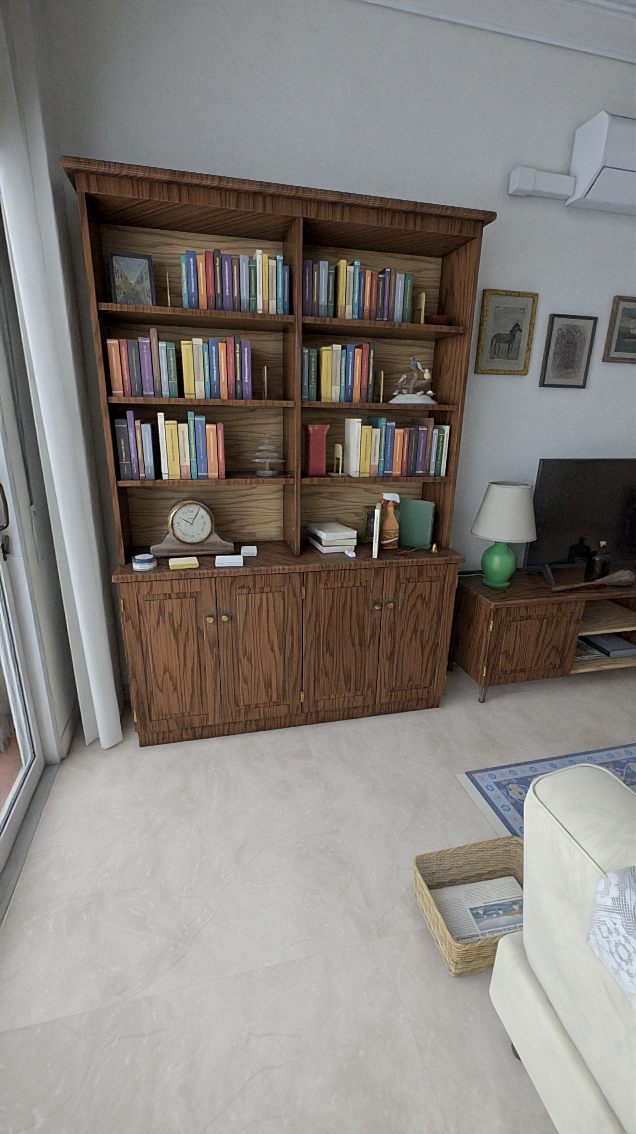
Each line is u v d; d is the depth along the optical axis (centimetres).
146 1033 115.0
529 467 260.4
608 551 261.1
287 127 189.0
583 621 263.5
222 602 196.8
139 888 149.7
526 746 217.7
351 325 188.3
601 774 91.0
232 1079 107.4
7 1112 101.7
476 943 122.5
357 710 233.6
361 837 169.3
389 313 194.5
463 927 137.0
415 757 209.3
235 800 184.3
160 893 148.3
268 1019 118.1
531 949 99.2
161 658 197.8
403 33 188.6
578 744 219.7
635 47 208.2
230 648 203.9
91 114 174.0
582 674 279.7
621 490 250.9
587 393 255.2
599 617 269.2
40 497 195.1
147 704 202.7
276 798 185.6
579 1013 84.7
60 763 201.6
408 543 230.7
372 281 189.4
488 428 247.9
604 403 259.4
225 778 195.2
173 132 181.1
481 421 245.8
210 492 222.1
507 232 220.6
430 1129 100.4
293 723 227.1
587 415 259.2
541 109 208.4
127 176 156.1
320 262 182.8
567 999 87.8
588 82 209.6
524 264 226.8
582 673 280.8
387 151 199.5
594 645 277.0
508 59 199.8
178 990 123.6
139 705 201.9
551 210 222.3
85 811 177.9
